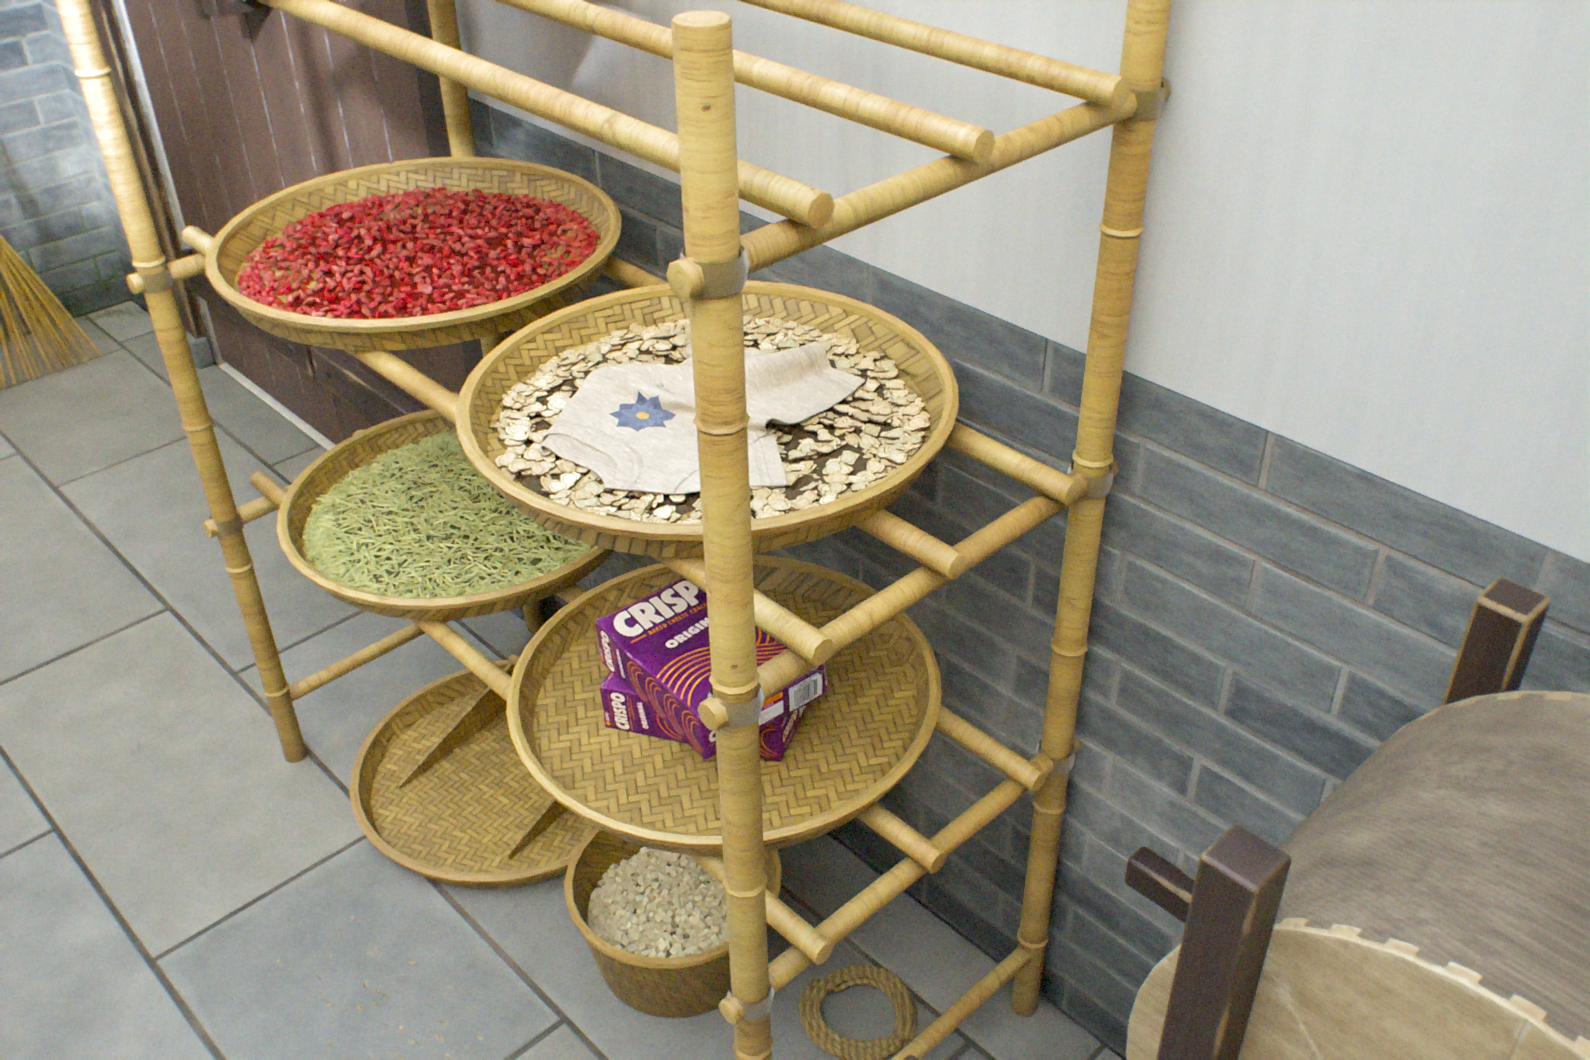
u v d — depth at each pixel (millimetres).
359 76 2288
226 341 3300
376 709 2404
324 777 2275
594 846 1968
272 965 1979
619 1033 1882
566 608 1741
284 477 3002
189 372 1900
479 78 1172
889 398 1458
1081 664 1550
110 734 2363
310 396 3044
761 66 1168
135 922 2045
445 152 2118
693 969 1811
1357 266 1153
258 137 2683
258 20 2476
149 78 2973
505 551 1899
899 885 1481
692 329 962
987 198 1412
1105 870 1711
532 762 1524
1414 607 1245
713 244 915
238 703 2422
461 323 1567
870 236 1558
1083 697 1613
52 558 2771
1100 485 1404
